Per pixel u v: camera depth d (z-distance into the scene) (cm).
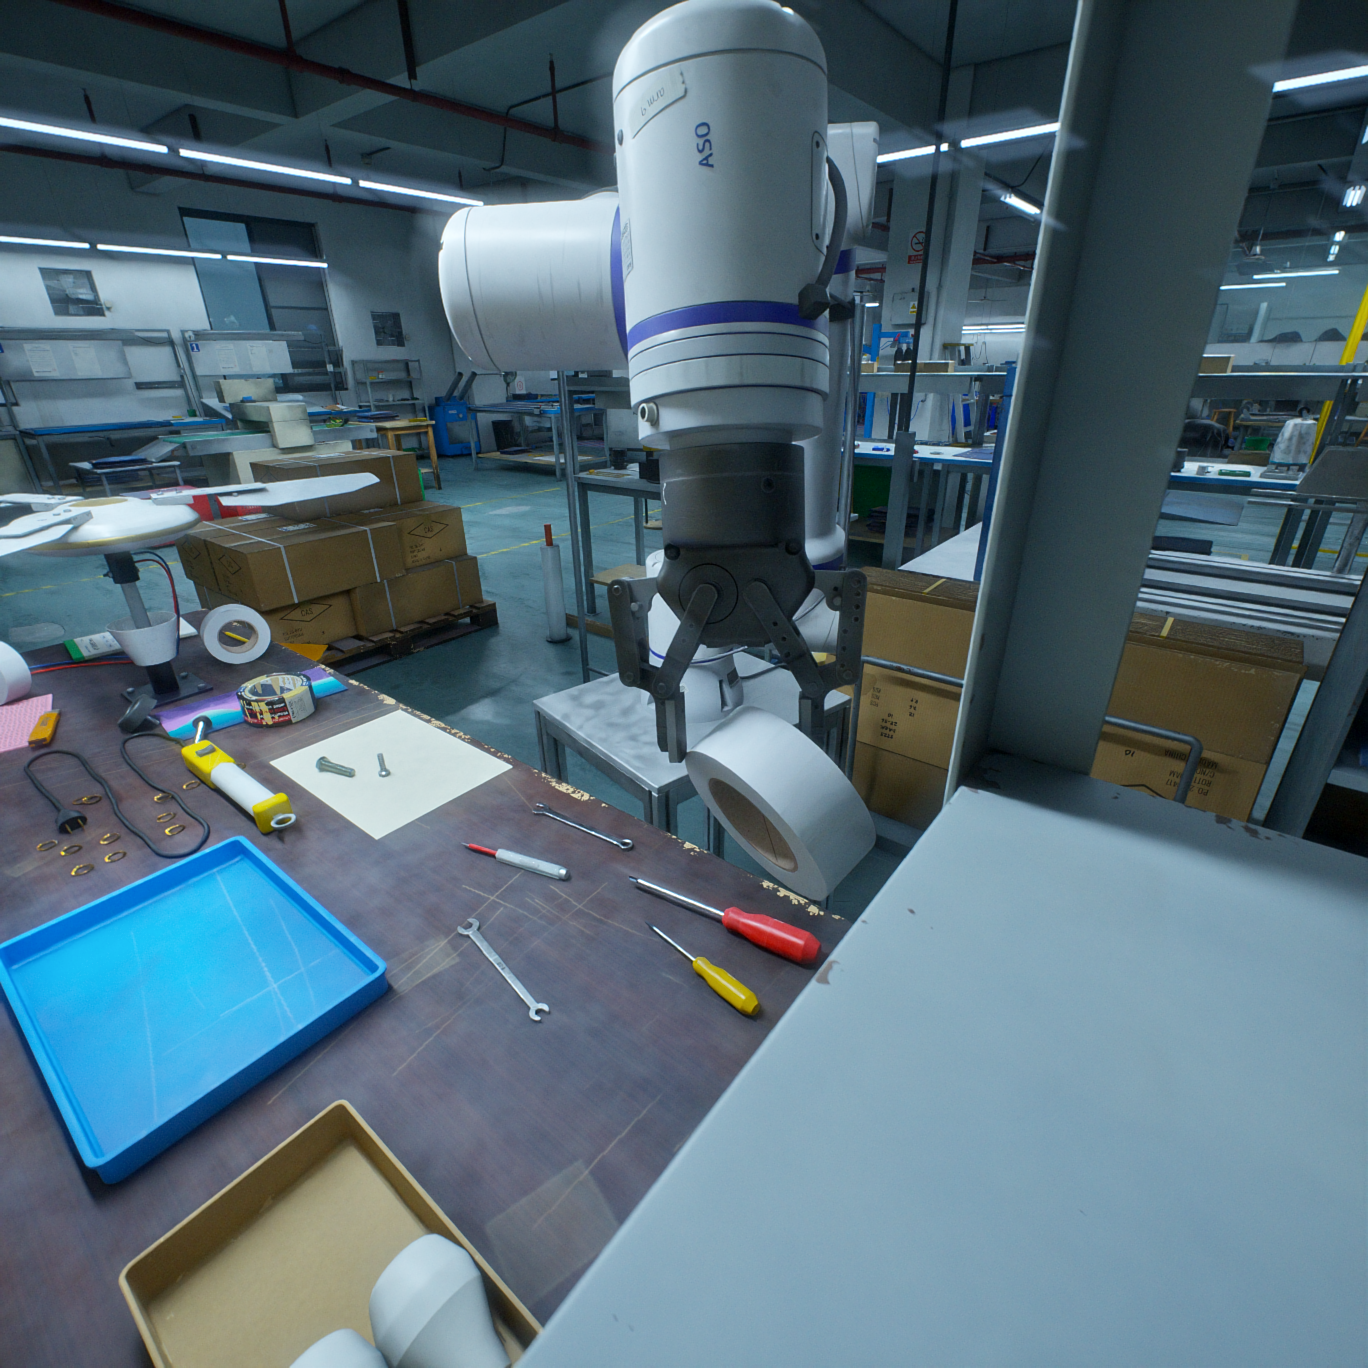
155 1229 47.6
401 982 66.2
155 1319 42.7
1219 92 15.7
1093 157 16.8
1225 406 1147.5
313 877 79.8
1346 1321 9.8
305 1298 43.7
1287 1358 9.4
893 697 211.8
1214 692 163.3
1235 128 15.7
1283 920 16.6
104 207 741.0
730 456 32.7
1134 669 171.9
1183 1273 10.3
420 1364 37.4
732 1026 61.3
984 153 628.2
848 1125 12.4
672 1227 11.0
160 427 756.1
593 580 402.6
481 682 329.7
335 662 354.1
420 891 77.5
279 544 308.5
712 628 37.2
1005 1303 10.0
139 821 90.1
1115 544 20.0
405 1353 37.5
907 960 15.7
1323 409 438.9
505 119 501.3
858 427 1419.7
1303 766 160.3
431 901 76.0
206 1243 45.4
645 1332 9.8
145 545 108.6
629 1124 53.6
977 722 22.3
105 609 436.2
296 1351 41.3
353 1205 48.4
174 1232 43.5
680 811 234.1
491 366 49.1
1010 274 1863.5
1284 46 14.9
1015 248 1238.4
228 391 684.2
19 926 73.5
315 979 66.2
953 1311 10.0
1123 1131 12.2
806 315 31.2
